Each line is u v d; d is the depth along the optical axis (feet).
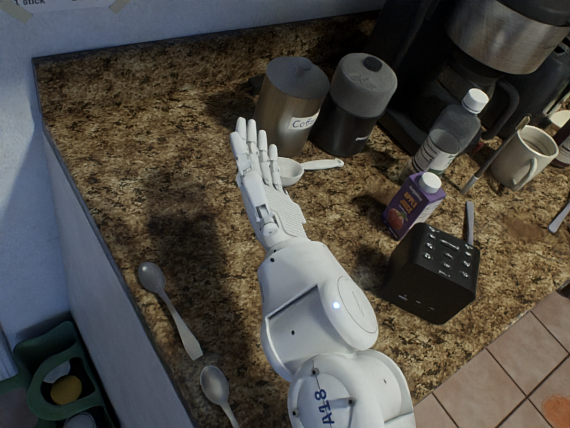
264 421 1.775
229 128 2.689
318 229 2.410
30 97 2.307
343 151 2.731
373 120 2.570
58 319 4.079
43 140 2.543
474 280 2.038
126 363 2.582
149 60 2.465
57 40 2.165
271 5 2.751
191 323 1.931
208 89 2.846
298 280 1.514
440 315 2.176
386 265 2.384
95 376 4.053
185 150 2.498
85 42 2.253
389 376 1.458
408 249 2.092
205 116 2.697
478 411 5.325
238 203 2.376
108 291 2.361
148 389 2.300
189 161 2.459
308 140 2.805
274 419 1.789
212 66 2.757
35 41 2.110
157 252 2.088
